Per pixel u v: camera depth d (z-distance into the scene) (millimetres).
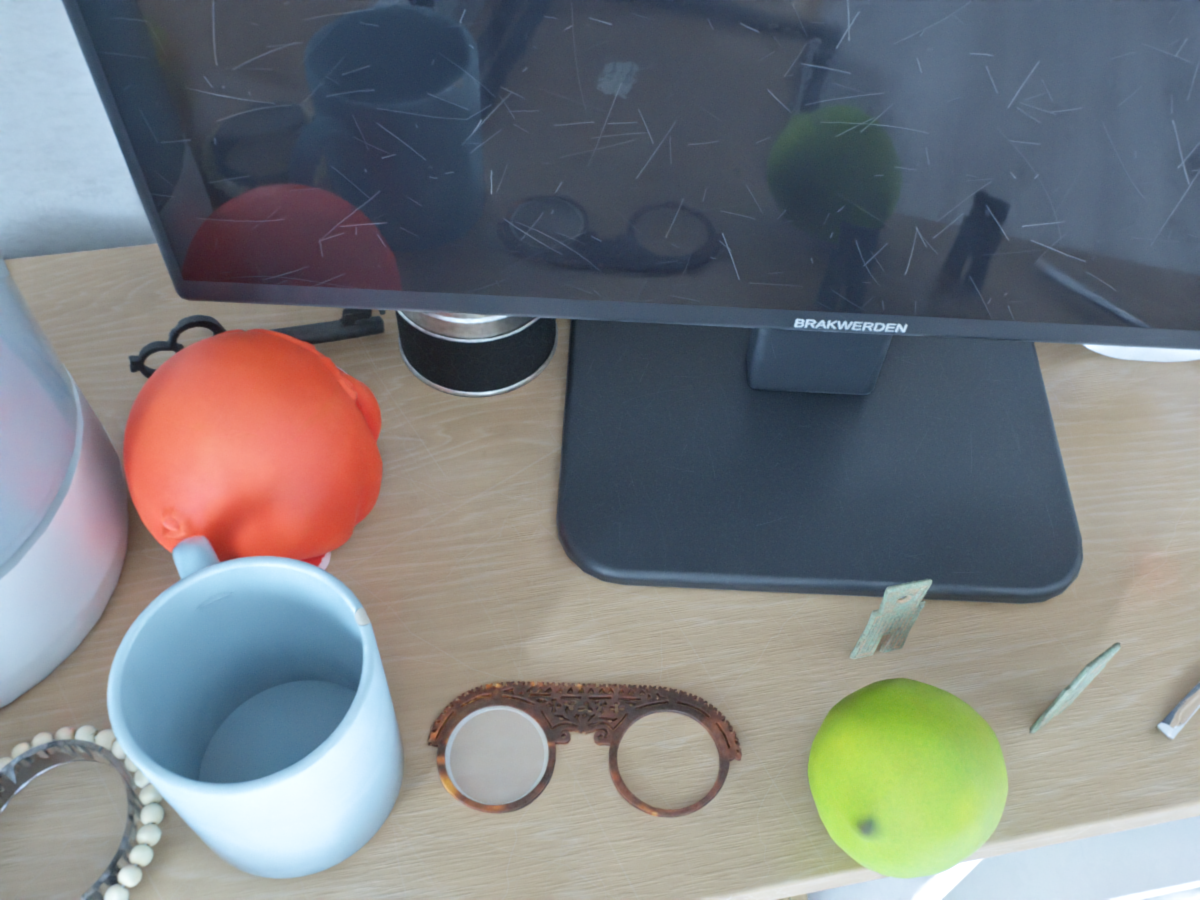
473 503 507
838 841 394
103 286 574
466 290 442
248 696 442
